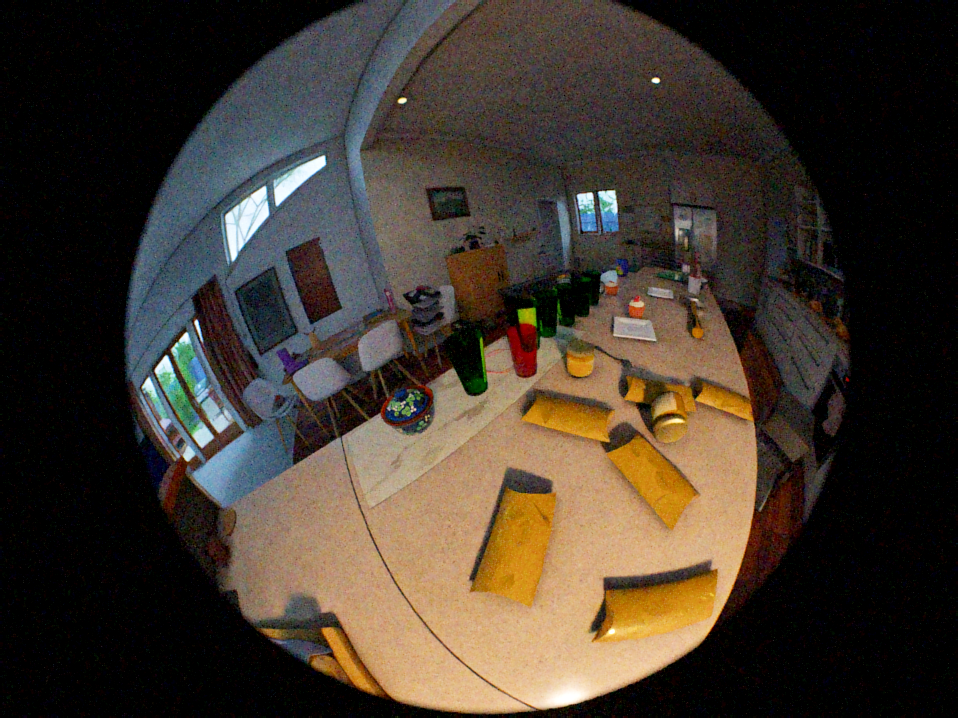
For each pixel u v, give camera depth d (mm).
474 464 337
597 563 142
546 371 531
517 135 2289
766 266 1150
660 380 389
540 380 507
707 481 156
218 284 1076
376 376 2483
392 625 74
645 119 1140
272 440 1506
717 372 326
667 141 1482
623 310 759
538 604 111
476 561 182
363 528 224
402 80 594
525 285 2533
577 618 77
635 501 200
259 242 1453
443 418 453
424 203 2239
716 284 2438
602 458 286
